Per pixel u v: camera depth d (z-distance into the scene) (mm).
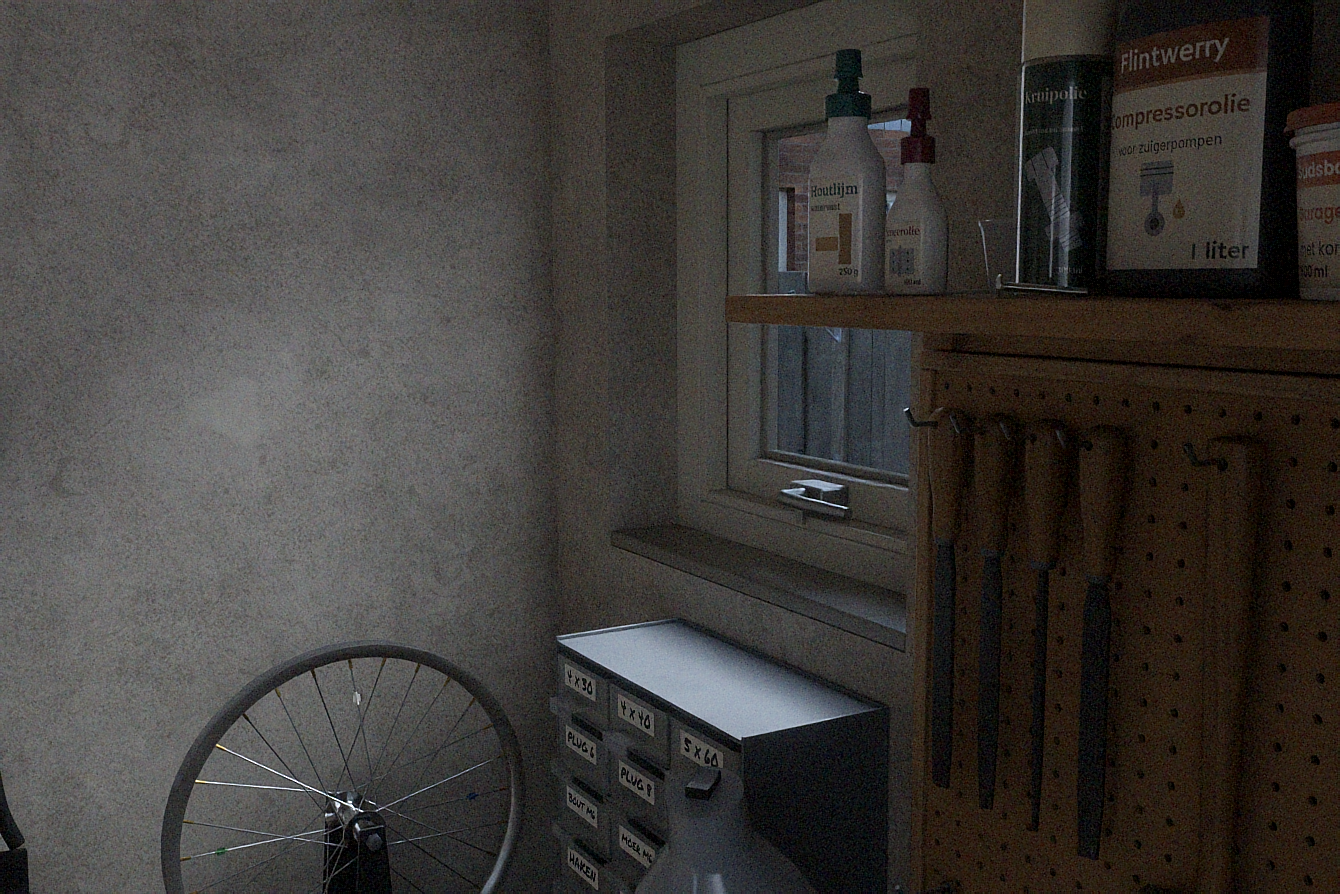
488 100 1627
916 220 840
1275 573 793
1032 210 816
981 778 996
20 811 1444
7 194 1374
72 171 1402
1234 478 779
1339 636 760
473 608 1690
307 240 1534
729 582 1377
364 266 1571
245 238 1499
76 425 1431
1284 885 802
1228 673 795
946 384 1035
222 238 1486
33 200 1386
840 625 1215
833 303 847
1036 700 940
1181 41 700
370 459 1600
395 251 1588
